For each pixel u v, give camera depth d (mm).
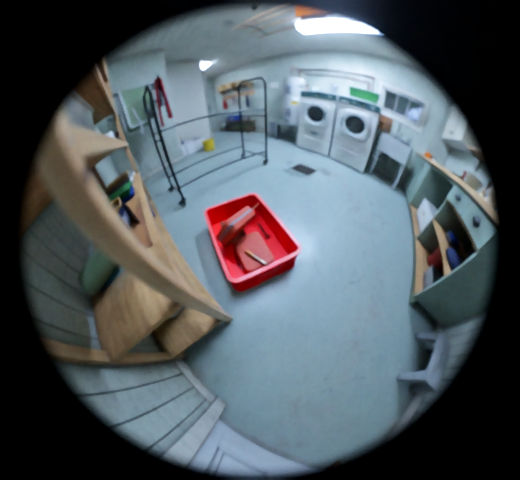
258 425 254
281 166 1732
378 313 594
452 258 264
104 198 85
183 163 2144
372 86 778
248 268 766
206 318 552
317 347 547
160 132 660
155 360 299
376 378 322
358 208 1202
